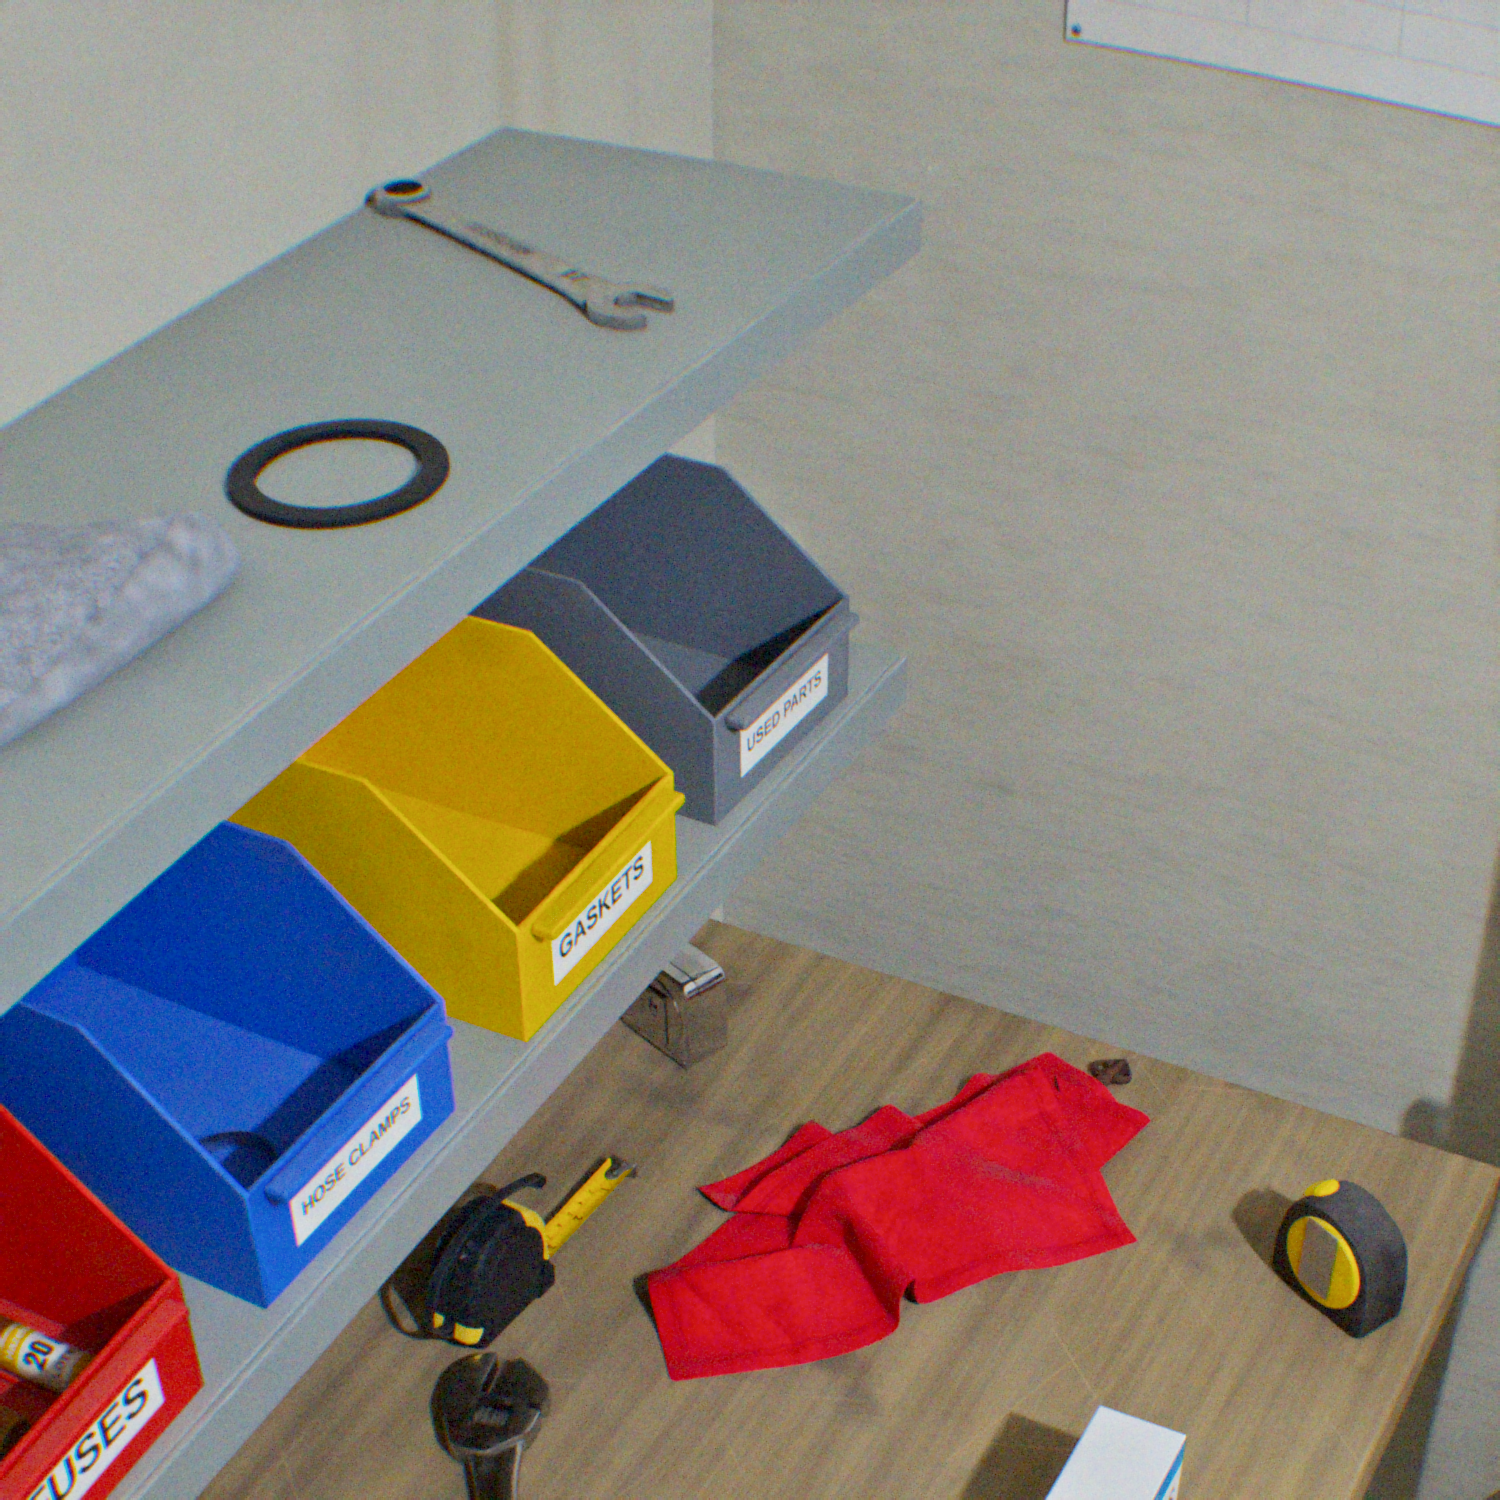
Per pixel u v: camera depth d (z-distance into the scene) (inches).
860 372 63.53
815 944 75.71
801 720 53.52
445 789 51.24
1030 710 67.50
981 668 67.37
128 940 46.25
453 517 39.24
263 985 45.15
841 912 74.53
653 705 50.34
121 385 42.89
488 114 52.11
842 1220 55.92
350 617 36.91
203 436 41.35
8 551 35.75
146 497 39.72
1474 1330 73.46
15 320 41.15
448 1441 51.52
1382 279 56.14
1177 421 60.59
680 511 54.24
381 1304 54.91
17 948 31.58
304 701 35.92
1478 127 52.96
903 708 69.24
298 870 42.90
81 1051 39.26
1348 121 54.18
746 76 59.75
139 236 43.36
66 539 35.96
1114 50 55.48
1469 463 57.93
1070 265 59.29
